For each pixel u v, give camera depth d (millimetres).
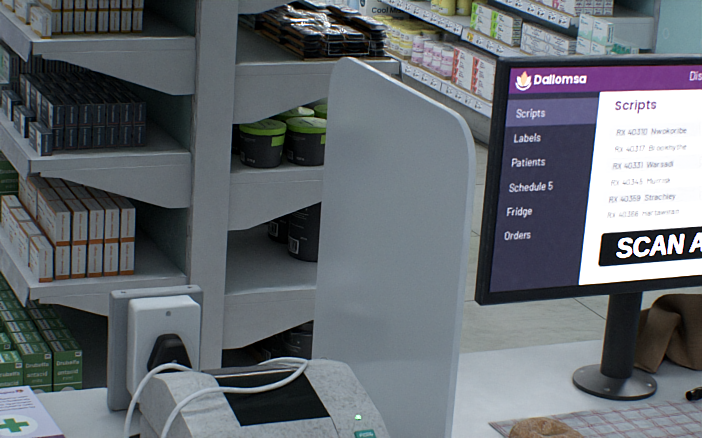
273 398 1648
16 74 3866
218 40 3475
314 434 1614
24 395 1941
